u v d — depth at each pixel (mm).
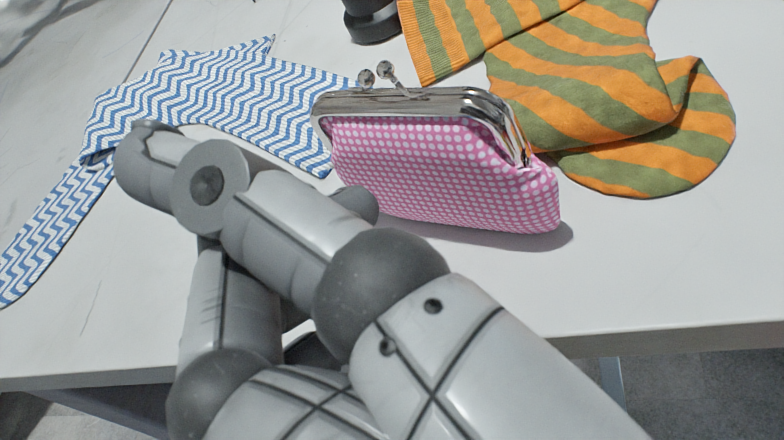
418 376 63
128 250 336
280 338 90
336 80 337
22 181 470
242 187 86
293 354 137
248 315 87
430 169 191
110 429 1651
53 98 558
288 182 87
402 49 332
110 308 310
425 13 326
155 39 528
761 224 180
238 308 87
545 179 180
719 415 1003
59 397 369
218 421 69
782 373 998
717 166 199
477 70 290
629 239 198
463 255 225
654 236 194
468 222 217
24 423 1840
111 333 296
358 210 136
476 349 64
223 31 467
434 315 67
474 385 60
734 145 201
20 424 1846
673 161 200
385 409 64
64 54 629
